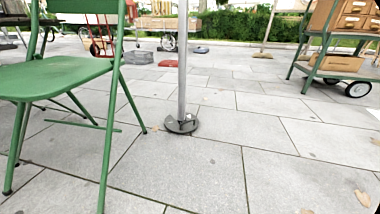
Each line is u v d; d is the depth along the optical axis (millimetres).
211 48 4067
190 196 567
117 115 1051
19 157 673
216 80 1747
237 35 4993
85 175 635
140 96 1332
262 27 4680
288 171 673
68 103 1190
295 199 566
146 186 598
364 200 563
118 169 664
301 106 1225
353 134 918
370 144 842
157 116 1050
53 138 831
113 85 502
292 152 775
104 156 492
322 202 559
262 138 867
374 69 2384
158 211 519
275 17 4610
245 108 1176
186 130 878
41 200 545
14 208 518
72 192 572
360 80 1276
